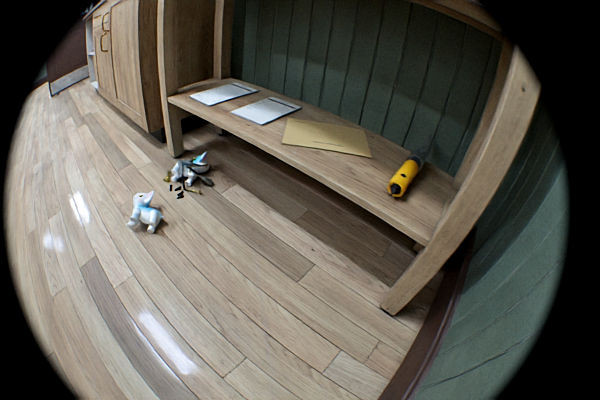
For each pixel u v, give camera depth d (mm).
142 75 844
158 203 872
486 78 448
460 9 306
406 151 701
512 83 210
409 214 510
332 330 618
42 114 1587
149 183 945
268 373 524
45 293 520
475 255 563
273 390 492
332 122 768
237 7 823
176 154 1047
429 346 454
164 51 715
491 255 442
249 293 677
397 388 427
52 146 1127
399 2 481
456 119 582
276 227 850
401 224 490
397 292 584
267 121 715
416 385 363
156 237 767
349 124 773
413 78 607
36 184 867
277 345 579
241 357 546
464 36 422
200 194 925
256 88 934
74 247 677
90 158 1042
